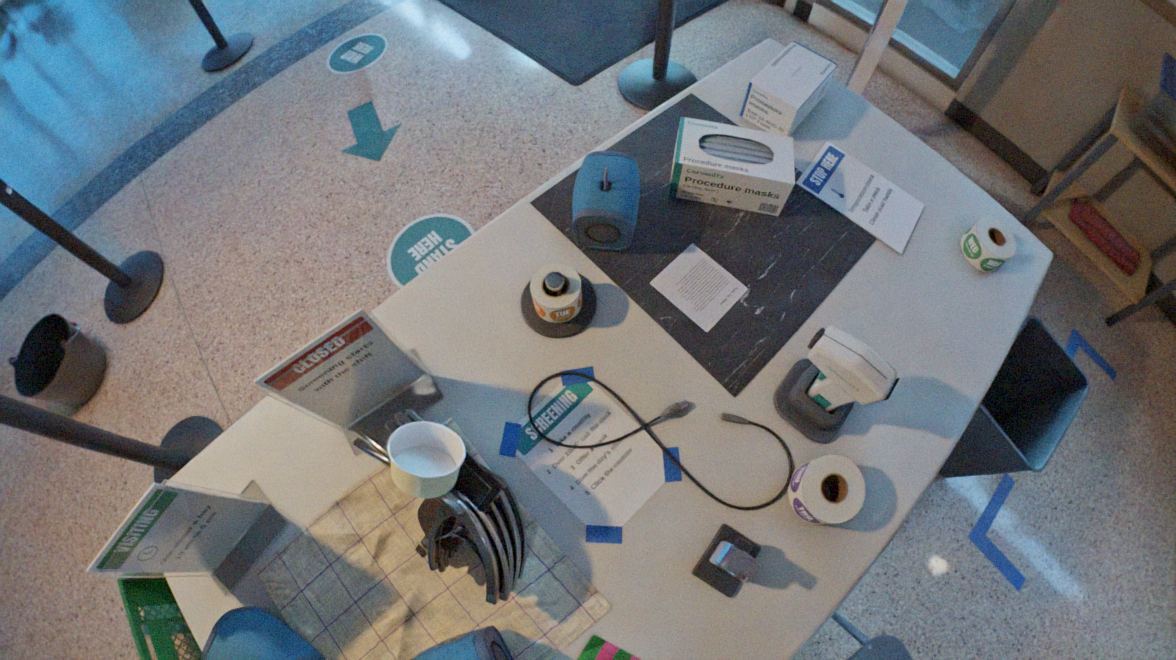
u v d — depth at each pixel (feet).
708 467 2.046
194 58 7.552
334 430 2.149
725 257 2.475
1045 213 4.809
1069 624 3.347
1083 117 4.561
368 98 6.579
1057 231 5.357
